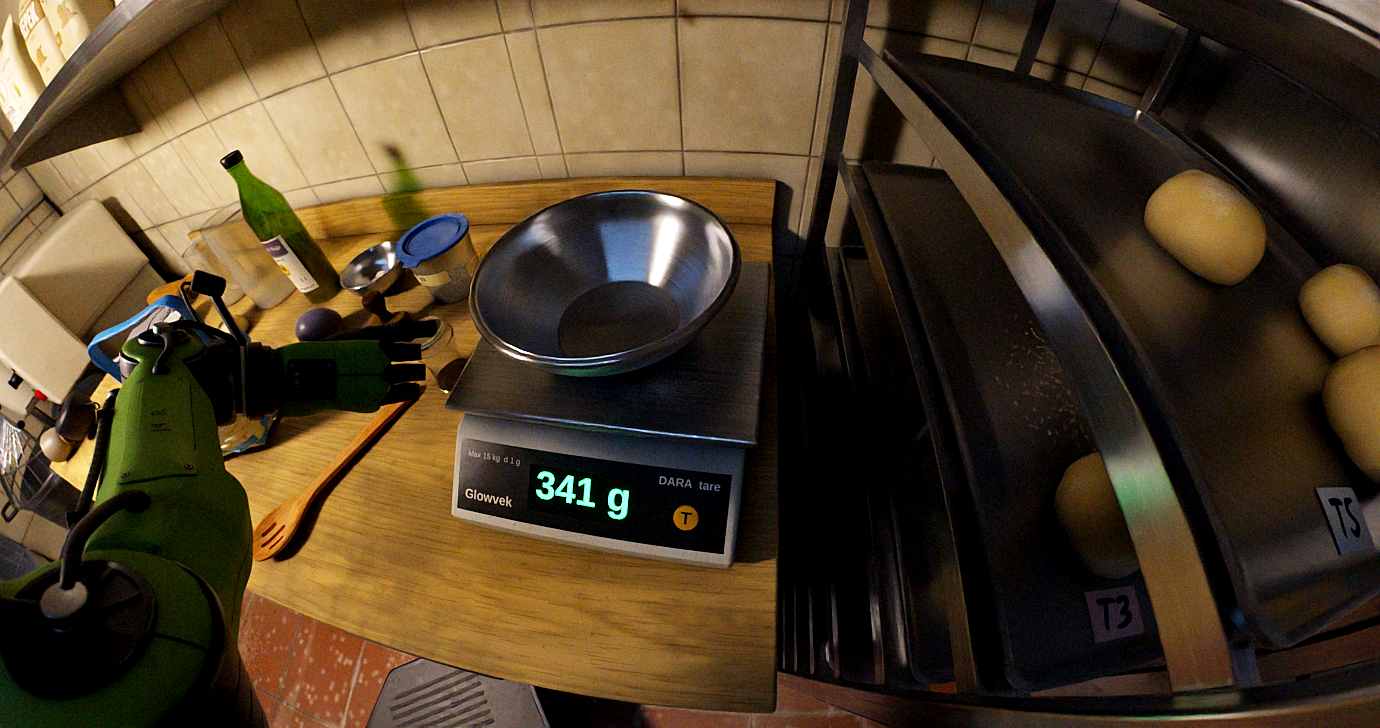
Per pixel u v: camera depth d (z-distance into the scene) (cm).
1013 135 30.4
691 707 30.7
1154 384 12.5
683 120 58.2
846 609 49.1
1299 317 18.0
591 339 40.7
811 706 95.6
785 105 55.3
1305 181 23.5
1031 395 32.1
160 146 51.7
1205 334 16.4
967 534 25.7
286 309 60.7
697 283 41.4
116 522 8.0
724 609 35.6
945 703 17.6
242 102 49.1
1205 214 17.1
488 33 47.1
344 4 40.5
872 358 53.7
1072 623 21.2
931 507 26.7
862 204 45.2
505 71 51.9
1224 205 16.2
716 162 63.6
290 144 57.7
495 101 55.5
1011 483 27.5
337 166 62.7
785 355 92.2
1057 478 27.5
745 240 67.4
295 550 36.3
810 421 82.9
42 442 32.9
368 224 71.5
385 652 98.4
